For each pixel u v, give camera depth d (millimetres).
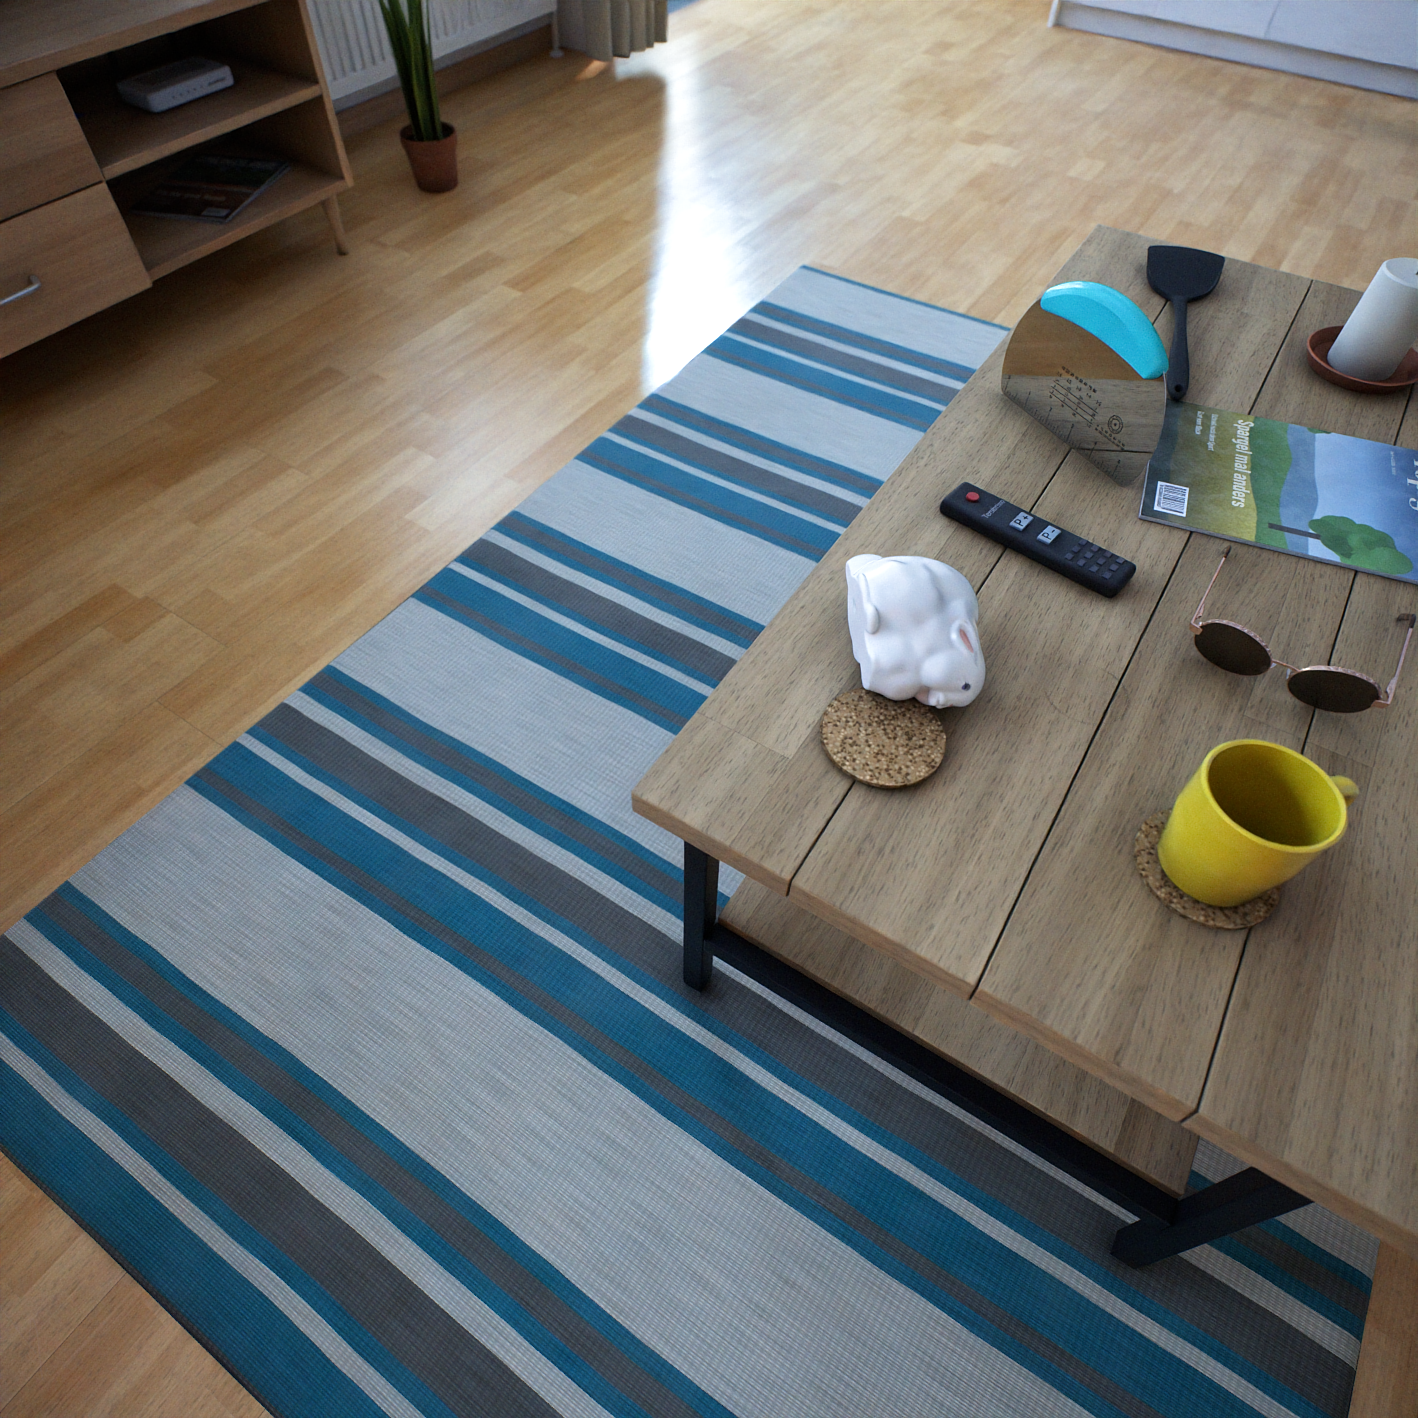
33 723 1294
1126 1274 894
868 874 649
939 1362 849
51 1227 916
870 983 894
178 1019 1034
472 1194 929
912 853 659
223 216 1870
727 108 2681
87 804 1214
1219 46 2943
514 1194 929
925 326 1949
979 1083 854
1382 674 768
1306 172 2444
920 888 642
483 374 1838
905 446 1694
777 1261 896
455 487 1621
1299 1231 918
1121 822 677
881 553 853
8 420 1724
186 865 1151
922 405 1773
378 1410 824
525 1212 920
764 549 1519
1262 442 953
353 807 1205
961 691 703
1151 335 825
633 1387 836
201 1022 1032
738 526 1554
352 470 1647
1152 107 2708
